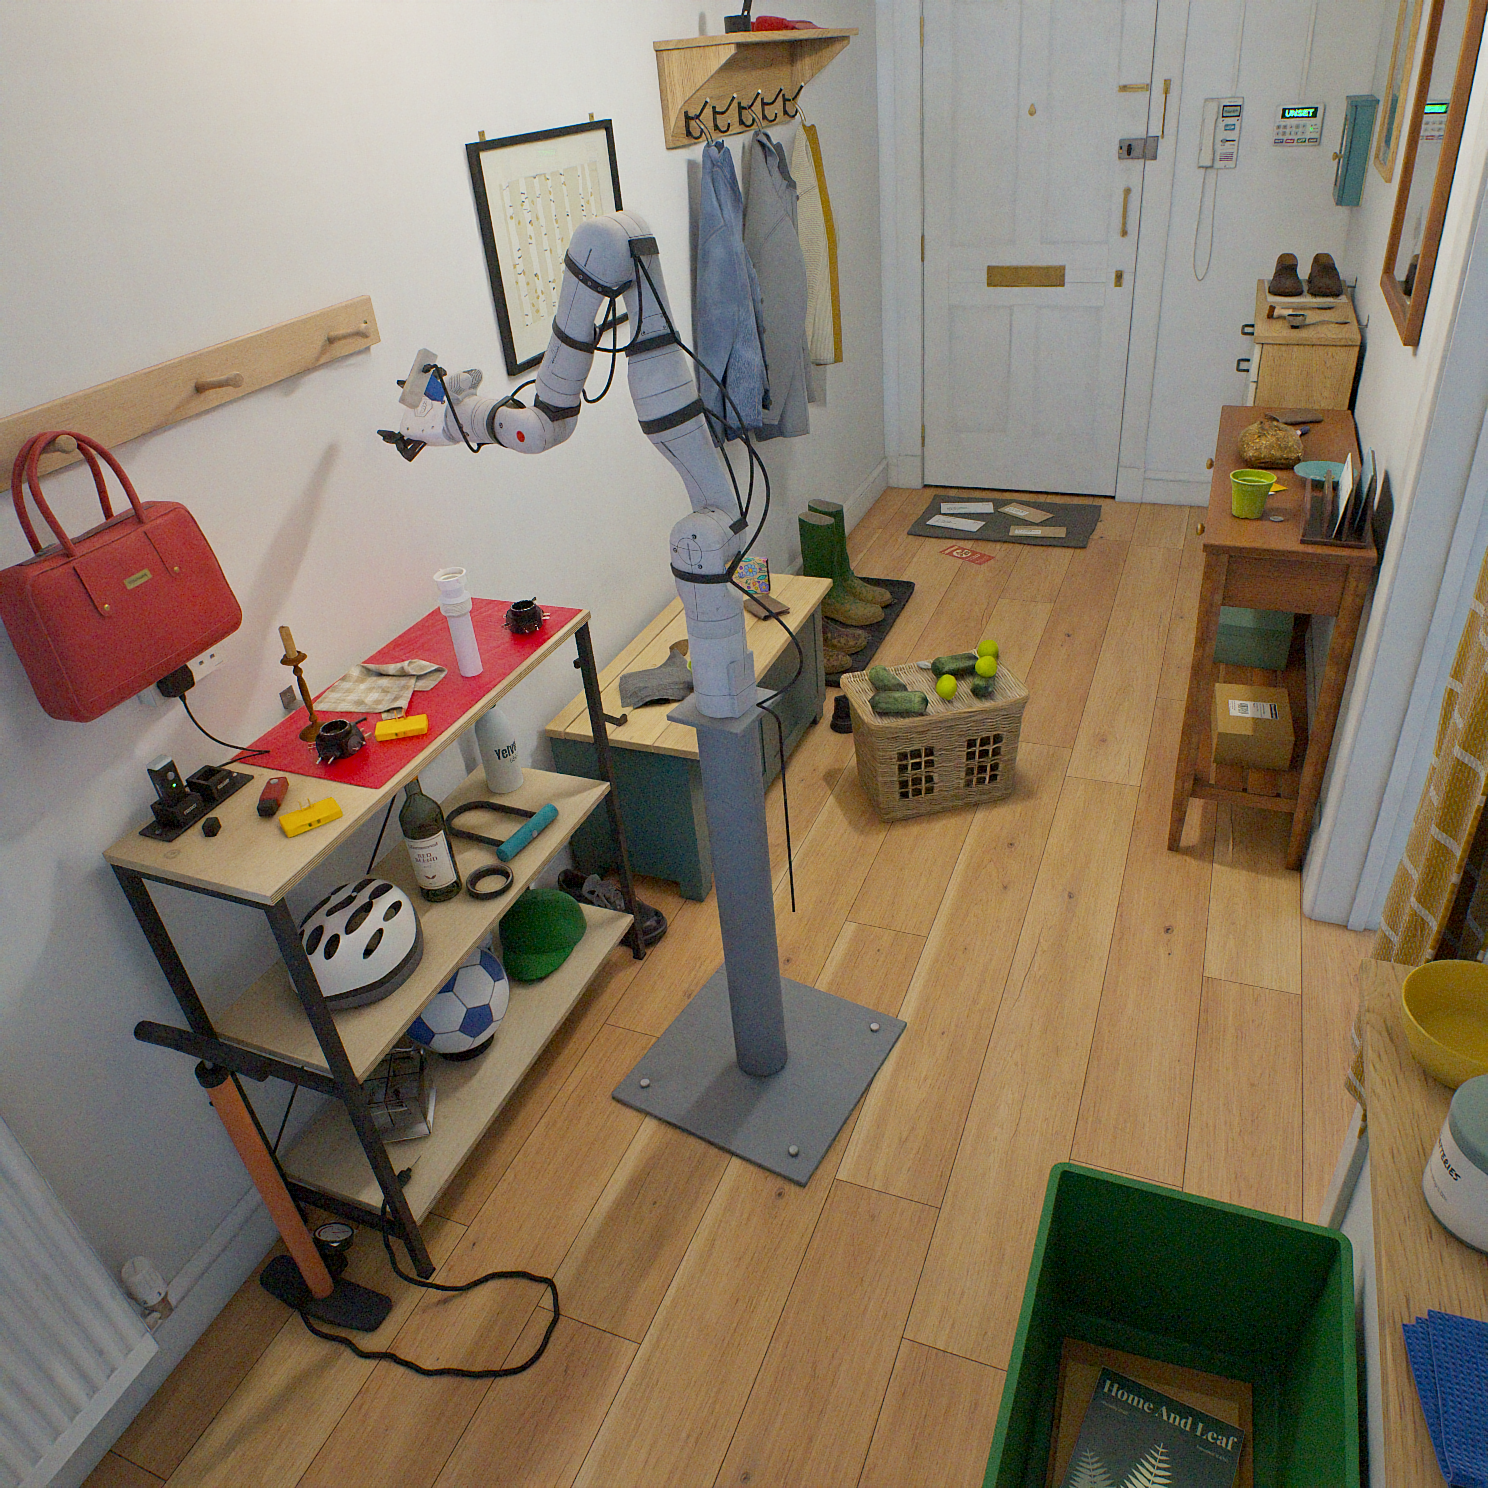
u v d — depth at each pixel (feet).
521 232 7.459
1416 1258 2.467
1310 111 12.242
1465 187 5.743
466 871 6.773
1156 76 12.663
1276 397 10.041
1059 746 10.353
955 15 13.168
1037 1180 6.489
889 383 15.848
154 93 4.825
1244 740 8.519
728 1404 5.536
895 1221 6.341
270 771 5.555
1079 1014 7.554
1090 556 13.920
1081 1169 5.304
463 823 7.208
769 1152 6.765
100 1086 5.305
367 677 6.318
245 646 5.791
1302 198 12.787
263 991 6.003
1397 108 9.024
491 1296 6.135
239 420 5.544
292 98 5.538
